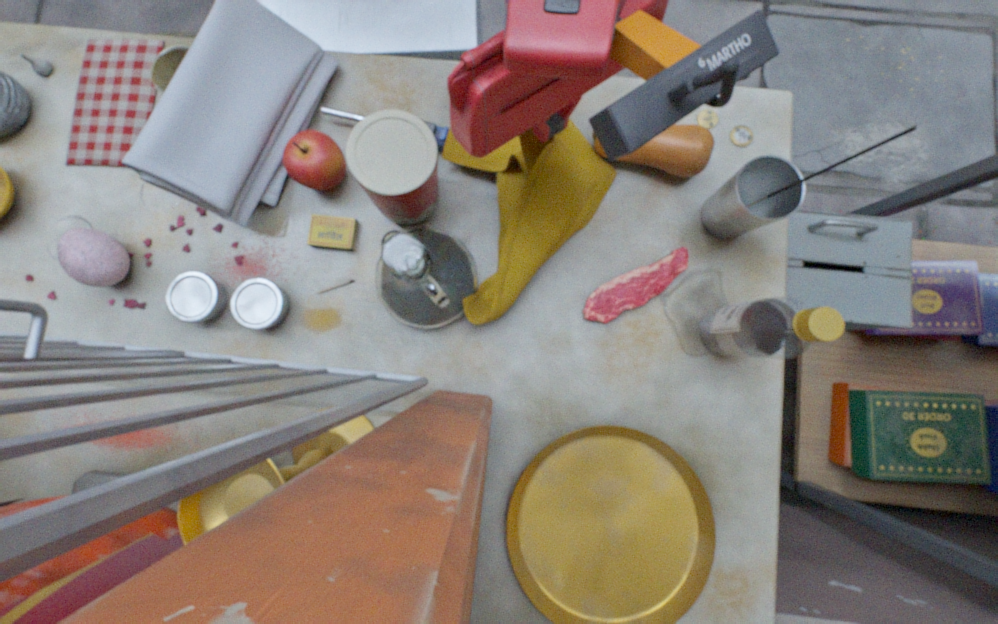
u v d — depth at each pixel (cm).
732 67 22.6
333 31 72.1
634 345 53.0
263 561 10.1
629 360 52.8
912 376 118.0
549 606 48.9
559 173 48.2
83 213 55.9
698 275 53.8
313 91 54.5
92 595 30.1
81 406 48.3
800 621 62.3
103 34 58.6
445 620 9.2
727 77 23.7
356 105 56.9
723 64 22.8
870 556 89.6
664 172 55.3
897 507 130.2
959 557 74.9
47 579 29.9
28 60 56.0
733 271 53.7
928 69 150.8
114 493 9.0
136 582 8.8
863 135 148.6
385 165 43.2
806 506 121.0
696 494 50.1
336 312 54.0
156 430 47.8
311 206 55.5
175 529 40.2
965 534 111.1
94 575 31.4
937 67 150.8
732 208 46.8
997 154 75.6
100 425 14.6
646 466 51.1
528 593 48.5
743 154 55.3
